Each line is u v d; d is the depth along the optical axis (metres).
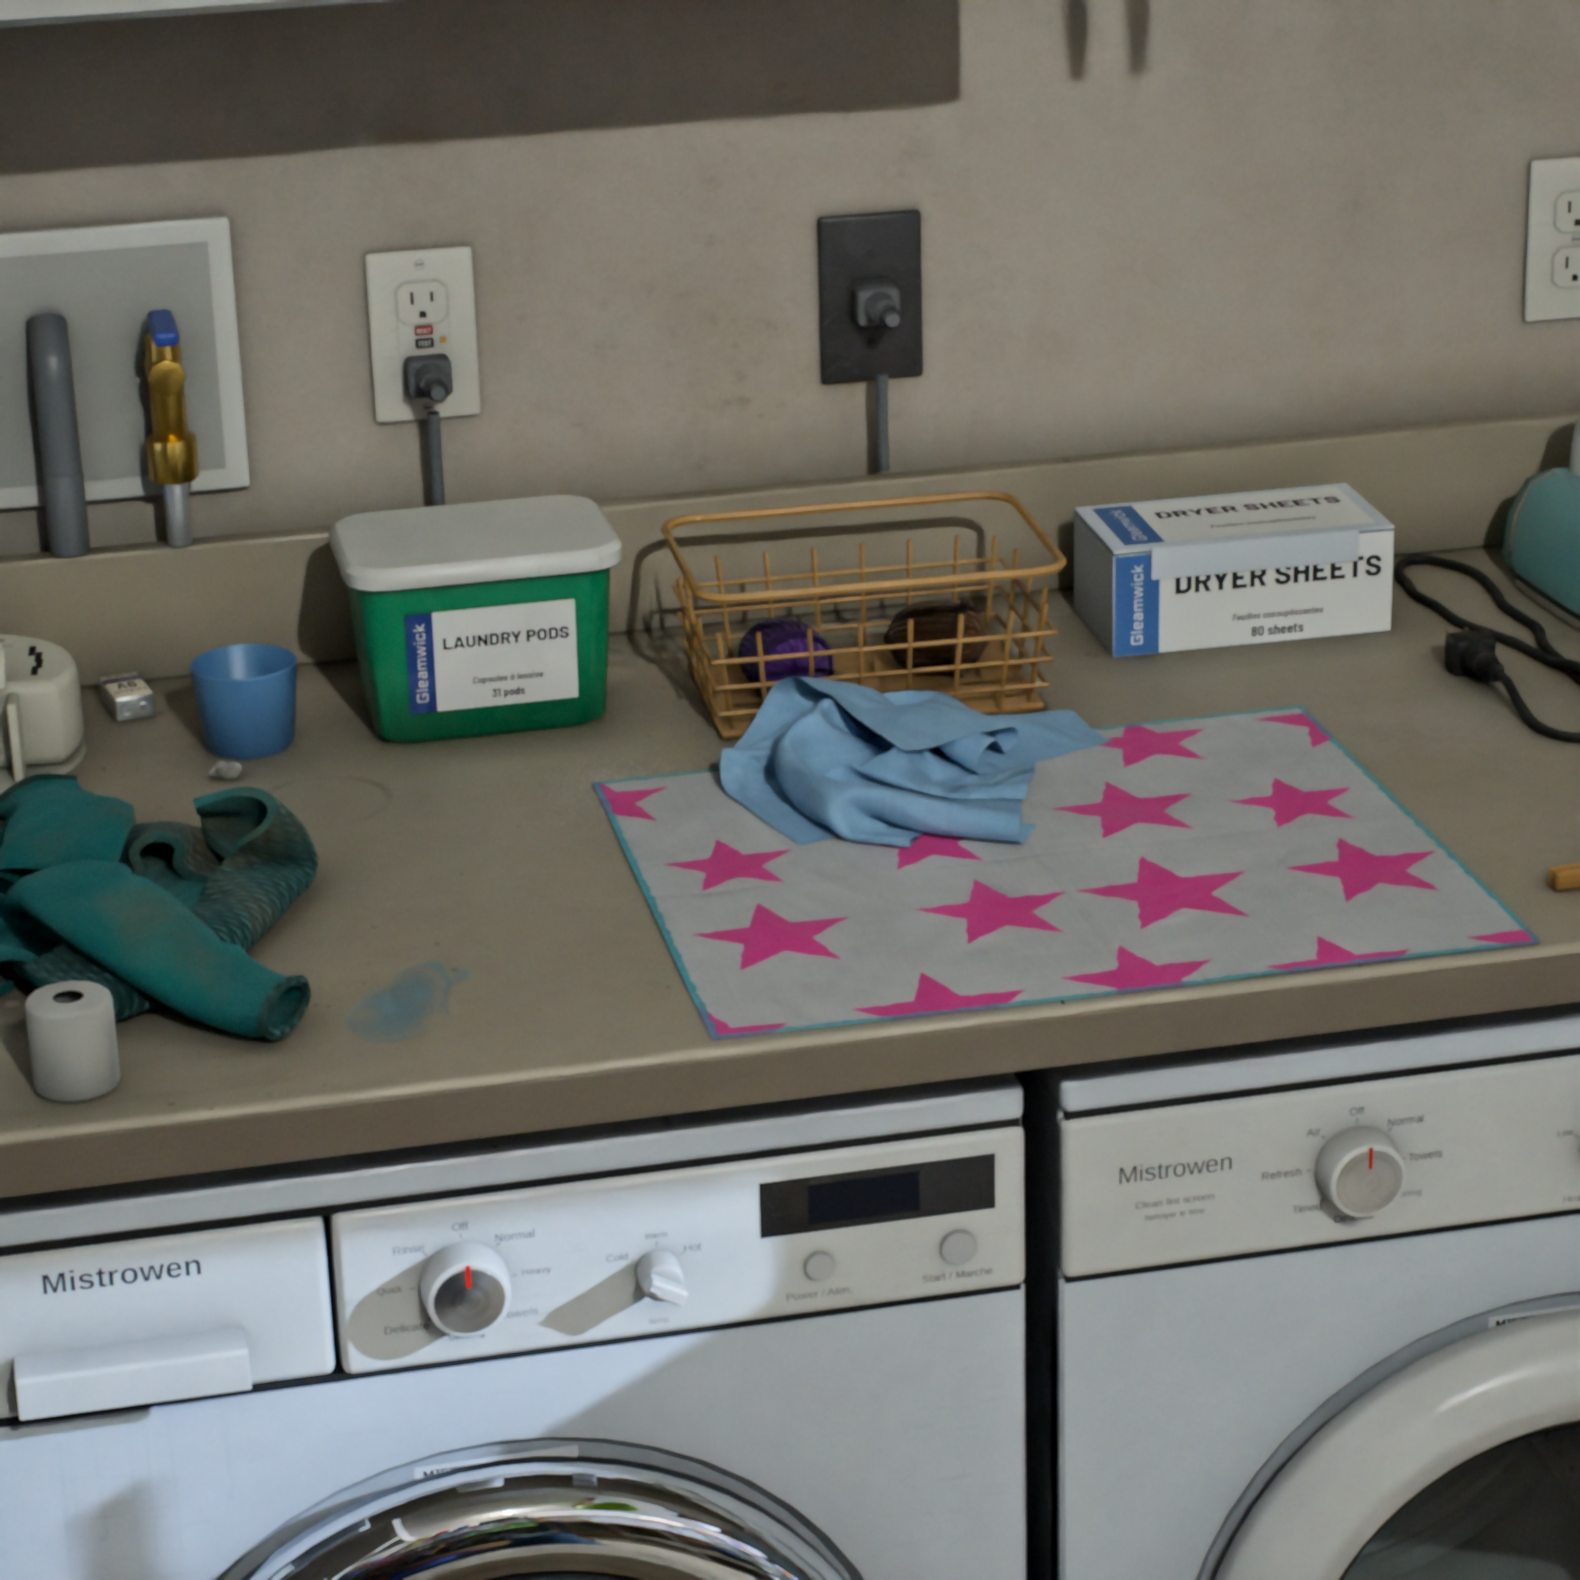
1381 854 2.280
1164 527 2.611
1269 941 2.173
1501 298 2.766
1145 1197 2.207
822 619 2.681
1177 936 2.182
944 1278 2.196
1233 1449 2.285
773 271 2.642
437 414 2.592
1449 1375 2.264
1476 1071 2.227
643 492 2.678
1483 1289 2.284
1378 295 2.745
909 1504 2.250
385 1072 2.053
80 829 2.225
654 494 2.680
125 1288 2.088
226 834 2.286
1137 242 2.692
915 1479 2.245
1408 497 2.756
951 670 2.548
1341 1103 2.213
